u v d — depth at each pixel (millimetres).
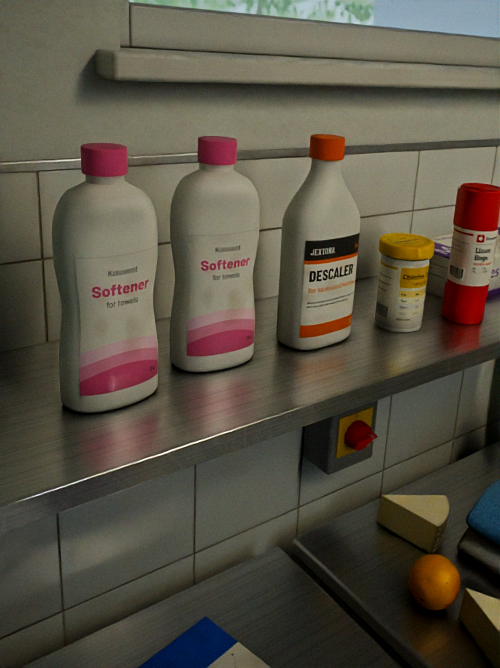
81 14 745
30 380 728
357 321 946
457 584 976
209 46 941
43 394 703
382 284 914
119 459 607
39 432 638
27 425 647
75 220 610
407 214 1151
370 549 1107
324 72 907
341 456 1117
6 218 752
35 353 788
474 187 929
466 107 1175
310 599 999
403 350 866
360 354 846
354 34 1089
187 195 708
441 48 1217
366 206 1087
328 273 821
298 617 967
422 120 1118
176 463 633
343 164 1032
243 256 751
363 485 1290
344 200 813
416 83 1016
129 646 902
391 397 1266
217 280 742
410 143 1106
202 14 922
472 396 1436
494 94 1211
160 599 1054
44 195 770
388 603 1002
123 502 958
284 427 707
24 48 720
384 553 1100
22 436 630
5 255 763
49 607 932
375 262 1136
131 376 682
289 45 1020
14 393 701
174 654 888
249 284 774
